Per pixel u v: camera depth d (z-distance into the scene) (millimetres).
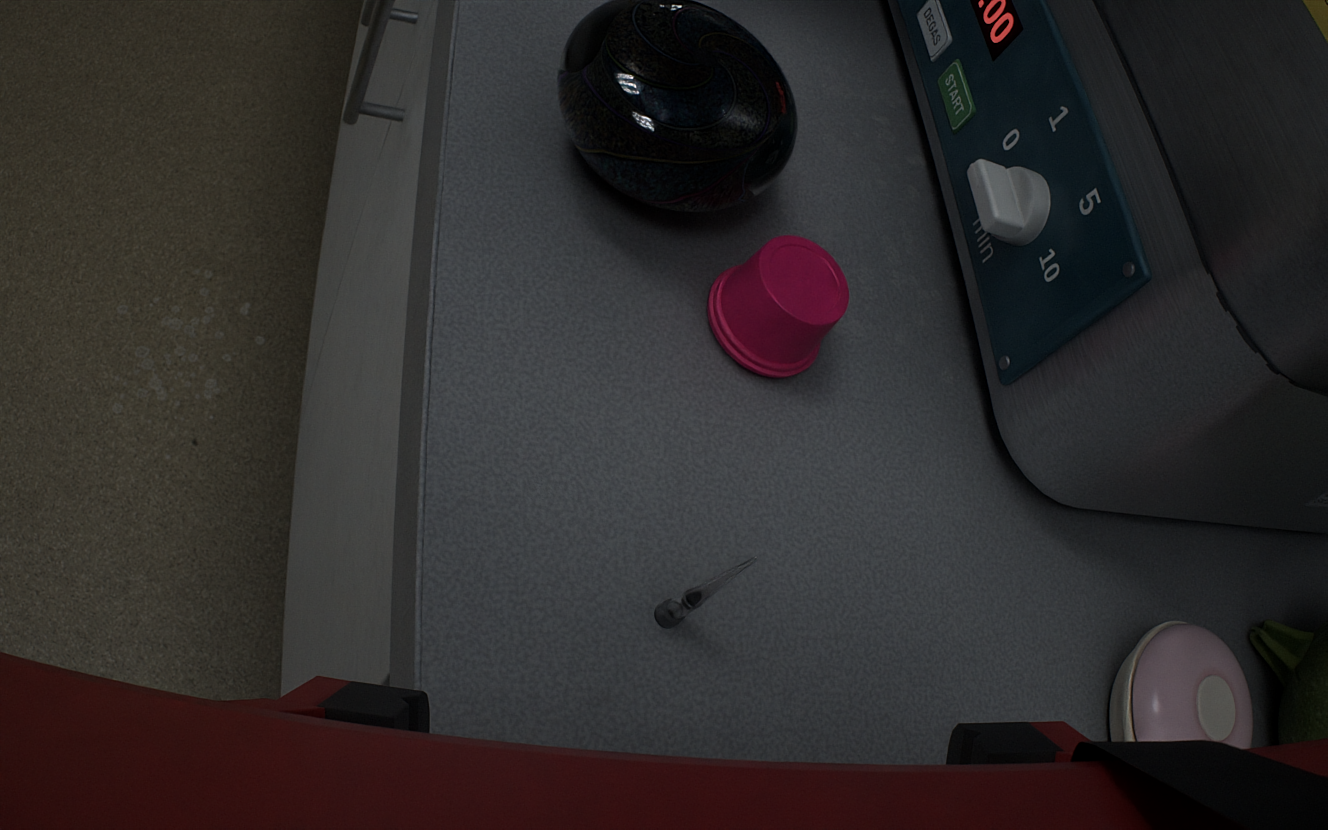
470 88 343
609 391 311
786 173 386
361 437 565
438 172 322
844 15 454
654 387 318
